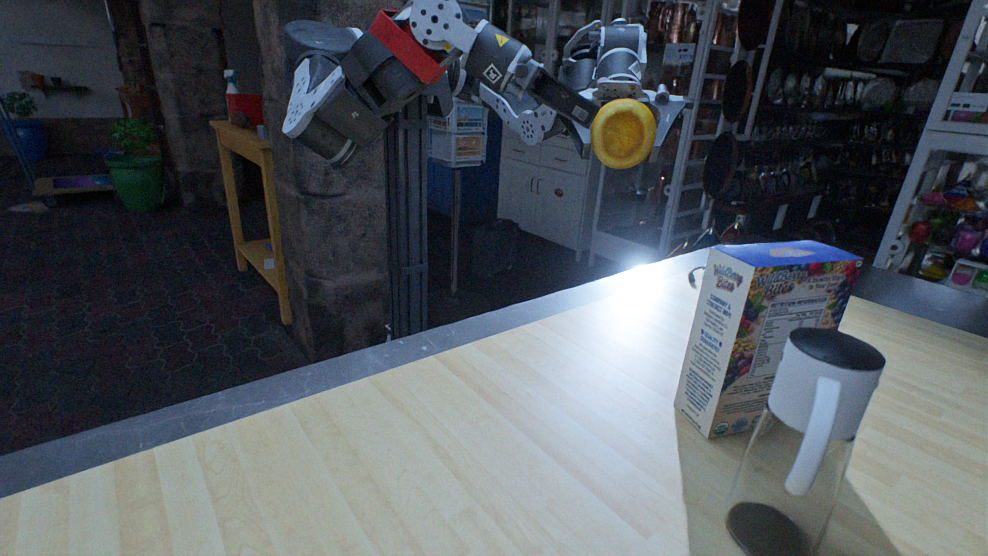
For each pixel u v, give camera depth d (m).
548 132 0.844
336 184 1.743
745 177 3.103
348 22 1.589
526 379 0.613
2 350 2.038
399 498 0.432
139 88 5.030
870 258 3.852
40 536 0.380
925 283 1.022
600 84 0.602
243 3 6.619
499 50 0.521
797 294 0.481
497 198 4.243
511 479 0.460
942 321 0.849
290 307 2.159
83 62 5.822
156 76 3.817
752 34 2.542
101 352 2.064
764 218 4.233
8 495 0.415
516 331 0.728
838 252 0.504
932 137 1.863
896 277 1.047
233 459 0.464
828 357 0.329
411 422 0.526
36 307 2.392
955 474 0.498
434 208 4.285
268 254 2.756
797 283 0.475
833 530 0.426
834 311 0.510
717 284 0.495
